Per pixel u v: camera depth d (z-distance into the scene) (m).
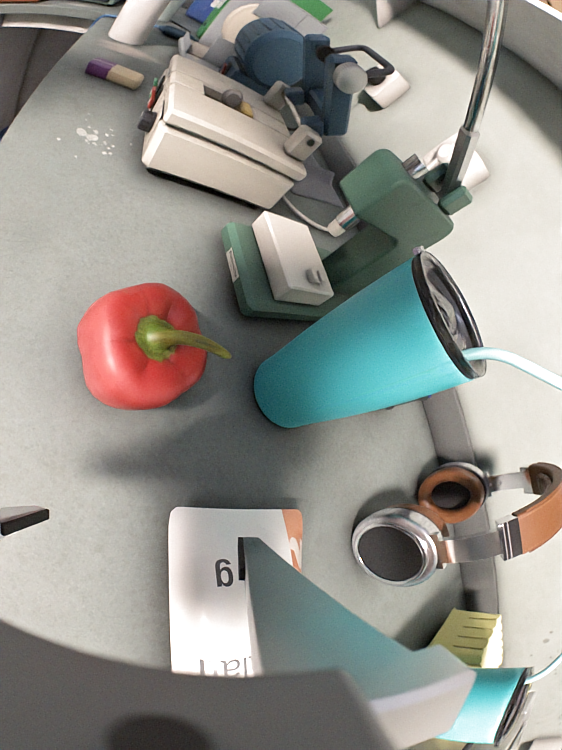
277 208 0.427
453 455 0.439
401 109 0.498
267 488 0.252
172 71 0.262
